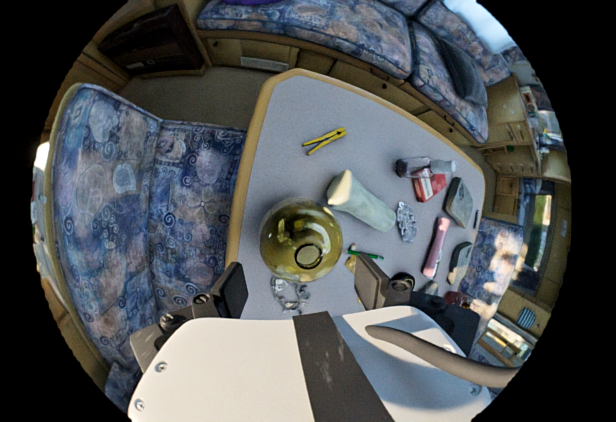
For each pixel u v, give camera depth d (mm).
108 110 178
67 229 124
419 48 511
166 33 320
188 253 493
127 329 272
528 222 1049
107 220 252
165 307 502
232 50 606
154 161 431
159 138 422
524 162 738
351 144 272
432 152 306
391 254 319
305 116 253
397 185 299
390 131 281
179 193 471
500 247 544
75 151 121
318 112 255
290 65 727
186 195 478
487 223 671
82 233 165
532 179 814
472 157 1231
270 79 235
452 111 635
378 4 416
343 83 255
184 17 308
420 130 293
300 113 251
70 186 125
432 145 304
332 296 309
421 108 795
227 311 84
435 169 206
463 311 51
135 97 673
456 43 433
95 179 197
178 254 486
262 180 257
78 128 111
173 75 702
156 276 481
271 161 255
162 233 467
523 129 459
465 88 490
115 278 268
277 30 454
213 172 483
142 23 189
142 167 375
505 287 458
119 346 205
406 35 478
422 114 832
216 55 636
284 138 253
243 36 503
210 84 784
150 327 53
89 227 188
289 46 573
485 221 690
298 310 301
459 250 340
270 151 252
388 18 444
